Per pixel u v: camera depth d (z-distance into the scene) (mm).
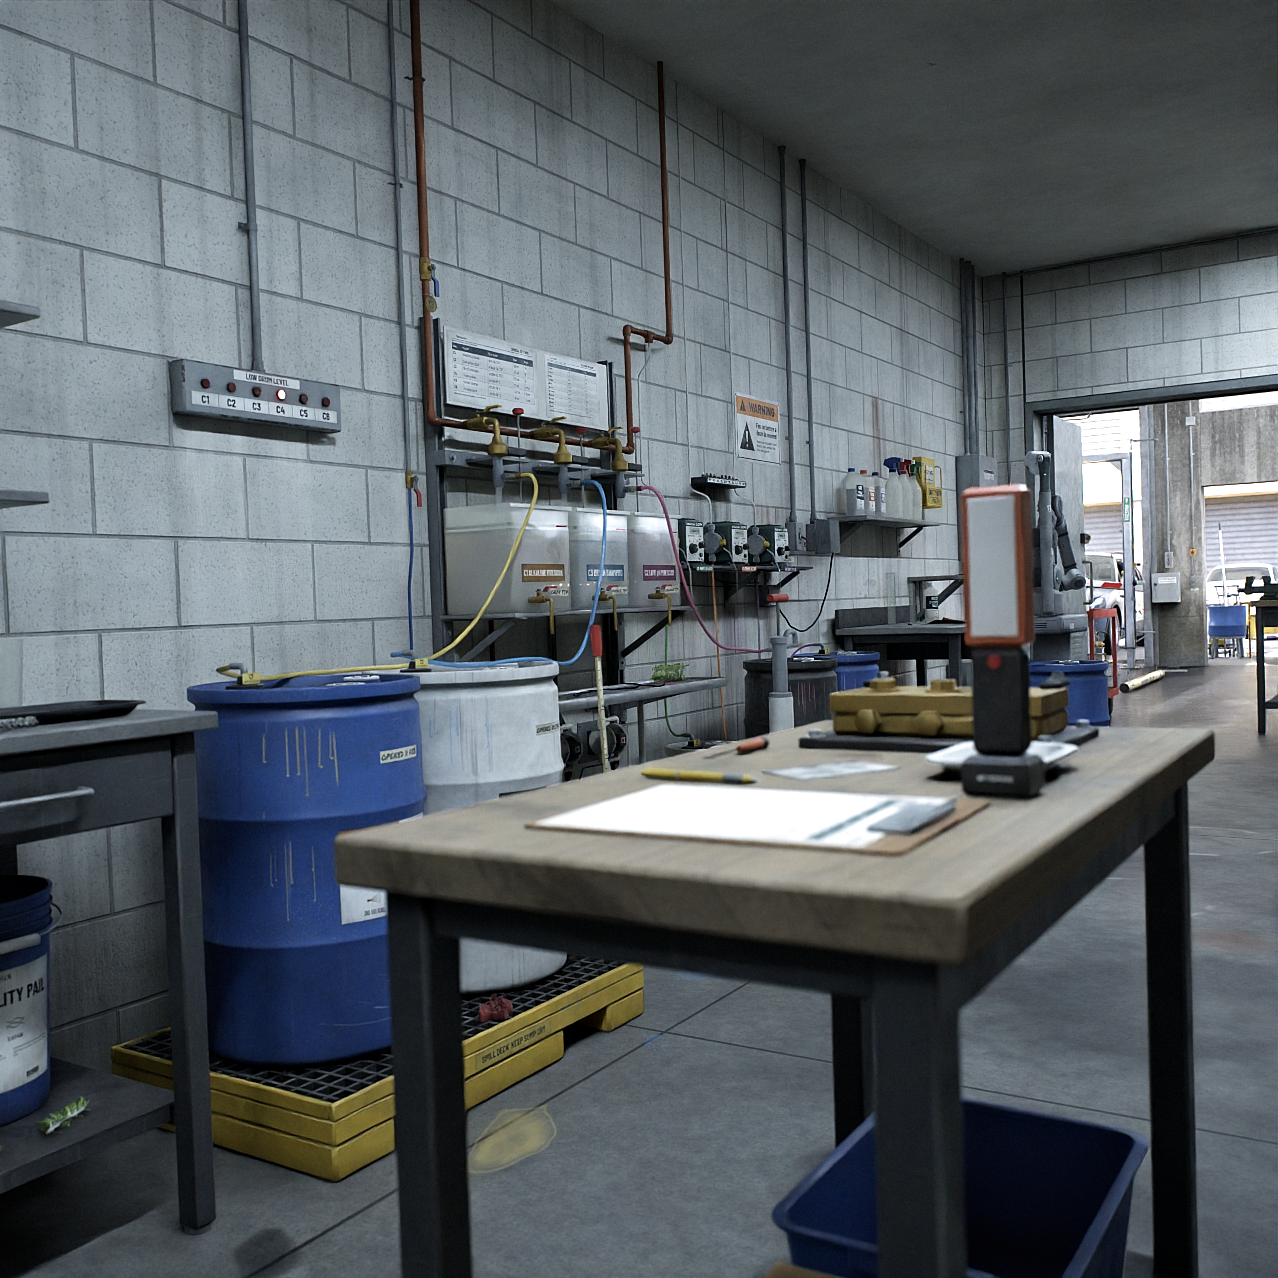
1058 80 4867
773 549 5036
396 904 1013
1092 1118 2455
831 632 5886
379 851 983
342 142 3296
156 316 2811
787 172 5555
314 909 2451
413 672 2916
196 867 2115
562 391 4028
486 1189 2245
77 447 2643
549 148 4066
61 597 2608
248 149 3001
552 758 3015
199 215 2912
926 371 7025
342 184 3294
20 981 2065
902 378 6710
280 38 3124
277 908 2444
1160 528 15584
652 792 1163
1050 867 894
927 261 7064
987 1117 1629
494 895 922
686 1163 2321
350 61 3325
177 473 2852
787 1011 3150
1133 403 7590
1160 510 15575
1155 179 6102
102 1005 2674
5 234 2517
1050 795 1092
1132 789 1132
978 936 755
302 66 3184
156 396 2808
